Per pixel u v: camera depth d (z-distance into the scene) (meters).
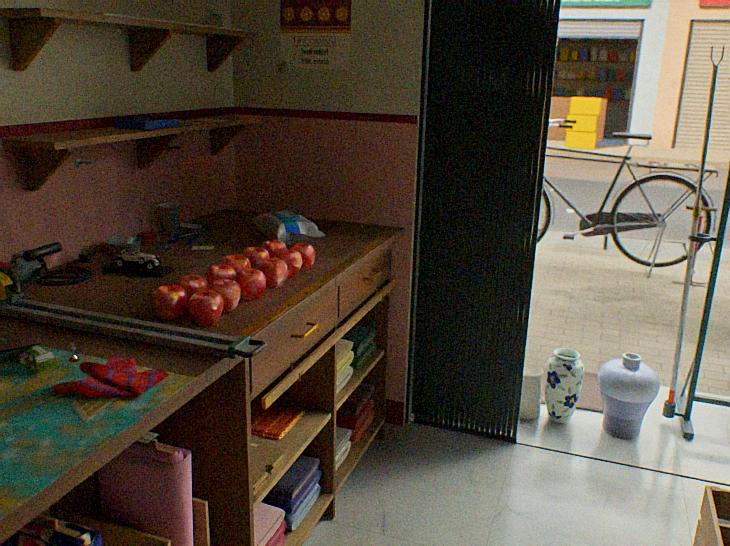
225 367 1.292
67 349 1.299
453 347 2.583
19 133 1.661
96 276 1.746
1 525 0.815
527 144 2.286
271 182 2.627
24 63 1.601
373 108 2.406
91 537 1.120
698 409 2.918
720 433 2.724
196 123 2.147
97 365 1.142
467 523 2.142
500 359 2.529
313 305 1.672
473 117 2.323
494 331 2.507
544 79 2.210
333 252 2.036
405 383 2.671
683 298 2.640
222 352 1.273
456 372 2.606
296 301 1.599
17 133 1.655
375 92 2.388
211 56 2.374
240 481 1.546
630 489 2.339
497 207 2.378
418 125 2.387
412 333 2.621
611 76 14.654
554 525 2.142
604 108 13.187
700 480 2.400
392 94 2.369
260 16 2.459
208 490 1.589
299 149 2.548
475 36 2.257
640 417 2.641
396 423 2.726
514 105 2.265
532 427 2.736
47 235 1.788
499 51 2.235
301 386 2.048
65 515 1.383
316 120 2.493
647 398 2.575
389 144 2.421
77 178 1.866
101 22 1.666
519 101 2.265
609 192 4.888
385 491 2.295
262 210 2.675
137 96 2.061
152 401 1.106
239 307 1.552
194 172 2.401
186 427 1.559
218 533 1.616
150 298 1.594
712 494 1.783
